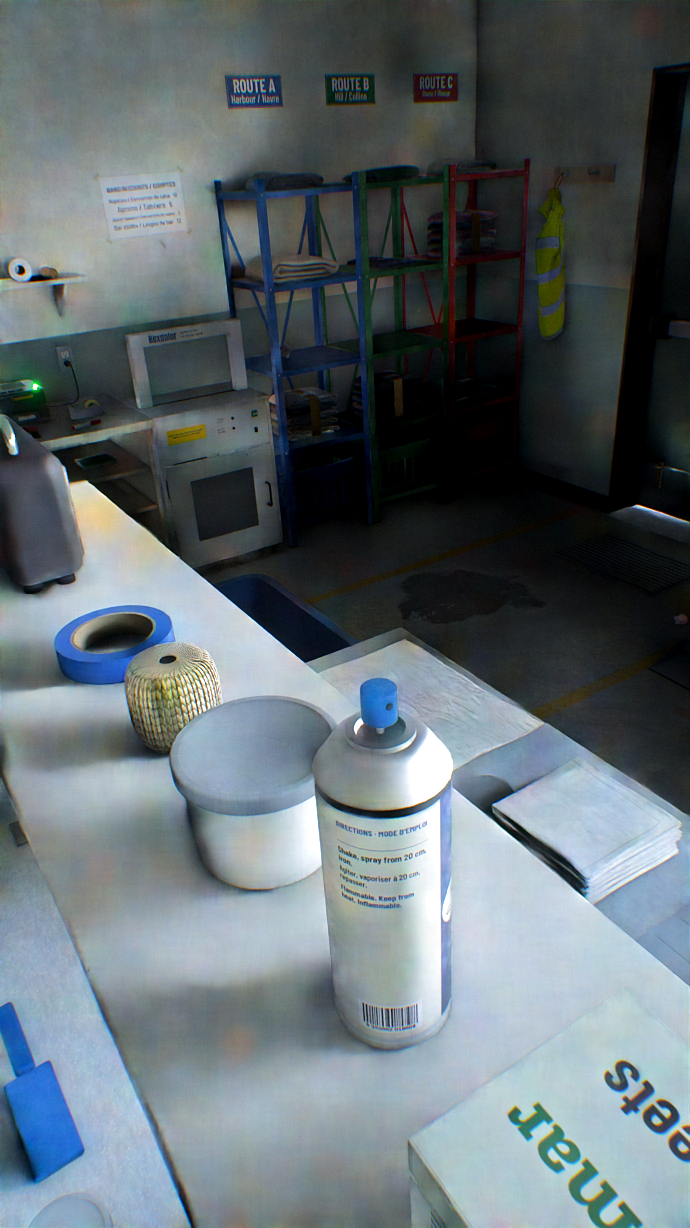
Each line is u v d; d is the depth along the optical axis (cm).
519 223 471.0
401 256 479.0
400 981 42.1
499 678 335.9
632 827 125.4
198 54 387.9
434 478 507.8
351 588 414.6
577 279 448.4
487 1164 32.6
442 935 42.4
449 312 459.9
